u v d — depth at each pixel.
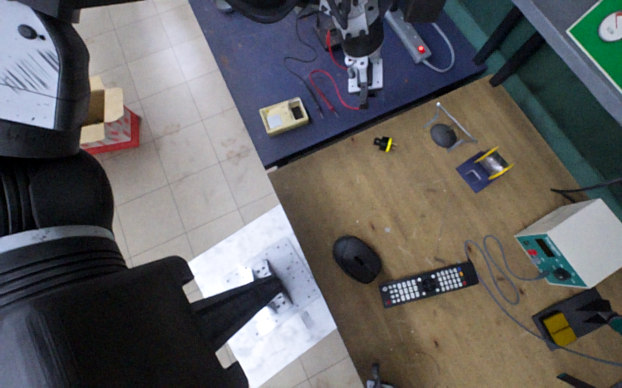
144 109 1.533
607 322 0.495
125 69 1.604
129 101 1.546
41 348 0.108
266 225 0.888
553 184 0.641
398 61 0.733
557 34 0.389
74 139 0.188
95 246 0.179
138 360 0.142
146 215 1.369
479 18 0.699
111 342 0.134
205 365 0.192
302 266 0.844
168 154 1.460
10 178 0.165
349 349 0.544
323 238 0.604
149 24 1.695
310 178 0.641
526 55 0.599
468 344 0.548
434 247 0.600
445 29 0.763
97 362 0.121
